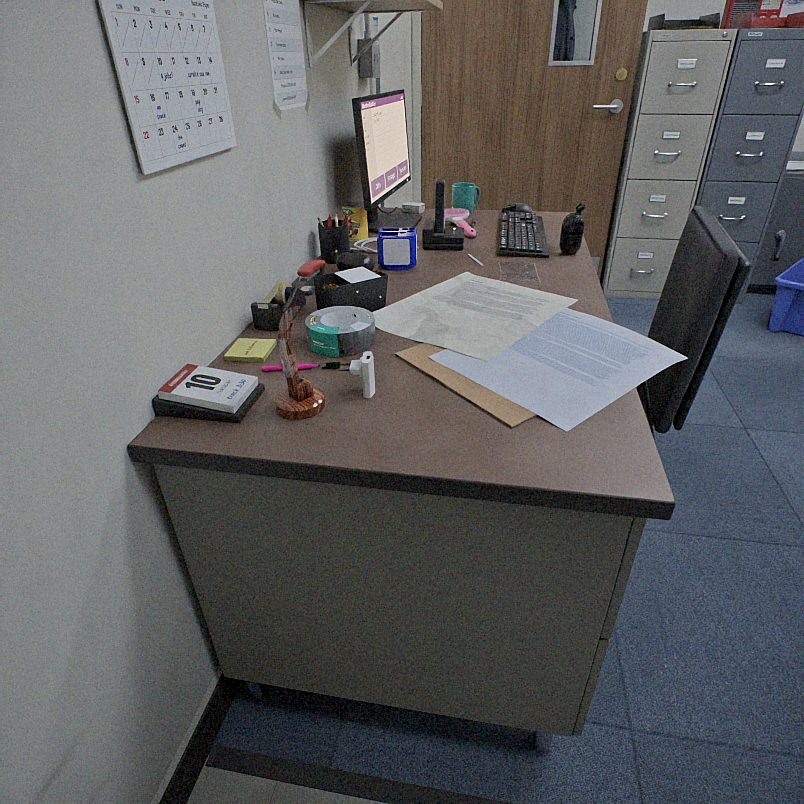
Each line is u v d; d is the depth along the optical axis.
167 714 0.966
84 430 0.714
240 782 1.075
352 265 1.352
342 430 0.818
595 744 1.125
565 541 0.760
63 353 0.669
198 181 0.928
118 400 0.775
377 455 0.765
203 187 0.945
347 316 1.088
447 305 1.224
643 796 1.043
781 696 1.201
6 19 0.556
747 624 1.356
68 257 0.664
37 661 0.666
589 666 0.895
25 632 0.645
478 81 2.795
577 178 2.960
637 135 2.753
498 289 1.303
